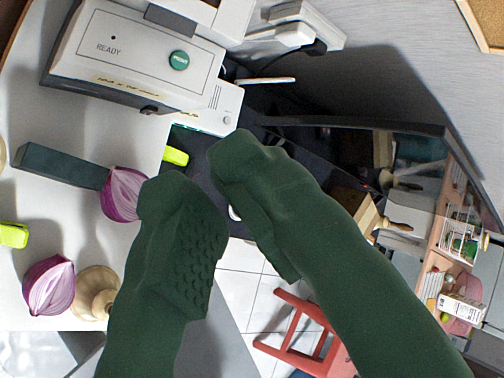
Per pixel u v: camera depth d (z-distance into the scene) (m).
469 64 0.423
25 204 0.385
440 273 1.413
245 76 0.722
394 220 1.392
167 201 0.103
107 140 0.423
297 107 0.852
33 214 0.397
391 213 1.399
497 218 0.808
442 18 0.334
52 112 0.359
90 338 0.939
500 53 0.328
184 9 0.273
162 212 0.106
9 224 0.375
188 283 0.105
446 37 0.379
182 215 0.106
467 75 0.462
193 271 0.107
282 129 0.705
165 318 0.102
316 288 0.074
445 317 1.579
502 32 0.282
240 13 0.311
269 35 0.574
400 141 0.540
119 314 0.100
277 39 0.485
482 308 1.370
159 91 0.333
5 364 1.098
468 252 1.314
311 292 2.097
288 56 0.656
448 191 0.741
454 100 0.584
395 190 0.978
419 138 0.488
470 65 0.424
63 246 0.441
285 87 0.856
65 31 0.264
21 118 0.336
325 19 0.453
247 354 0.798
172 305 0.104
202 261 0.111
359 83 0.693
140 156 0.463
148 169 0.479
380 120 0.515
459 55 0.412
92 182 0.343
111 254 0.492
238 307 1.764
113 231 0.481
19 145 0.349
